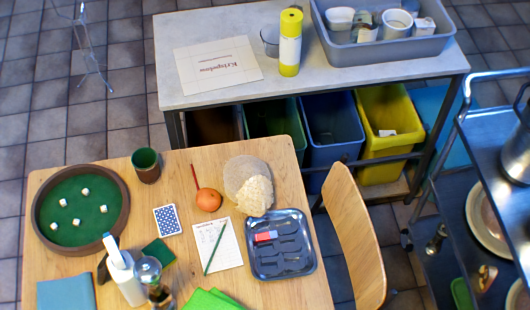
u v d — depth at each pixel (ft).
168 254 4.593
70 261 4.627
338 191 5.097
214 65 5.386
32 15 10.167
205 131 7.505
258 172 4.859
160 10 10.153
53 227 4.729
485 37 9.773
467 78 4.849
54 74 9.232
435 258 6.546
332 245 7.385
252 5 5.936
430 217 6.869
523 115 4.290
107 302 4.419
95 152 8.275
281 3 5.955
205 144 7.729
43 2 10.388
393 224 7.561
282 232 4.757
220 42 5.574
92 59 9.425
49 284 4.466
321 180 7.101
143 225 4.837
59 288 4.445
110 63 9.360
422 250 6.611
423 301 6.906
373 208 7.710
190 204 4.961
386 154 6.830
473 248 5.472
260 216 4.726
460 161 6.913
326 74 5.337
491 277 5.024
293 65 5.181
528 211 4.521
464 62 5.454
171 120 5.340
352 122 6.894
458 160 6.918
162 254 4.592
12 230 7.492
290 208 4.869
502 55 9.507
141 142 8.380
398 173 7.322
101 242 4.595
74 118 8.662
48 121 8.631
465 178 5.966
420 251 6.604
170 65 5.414
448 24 5.301
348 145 6.495
